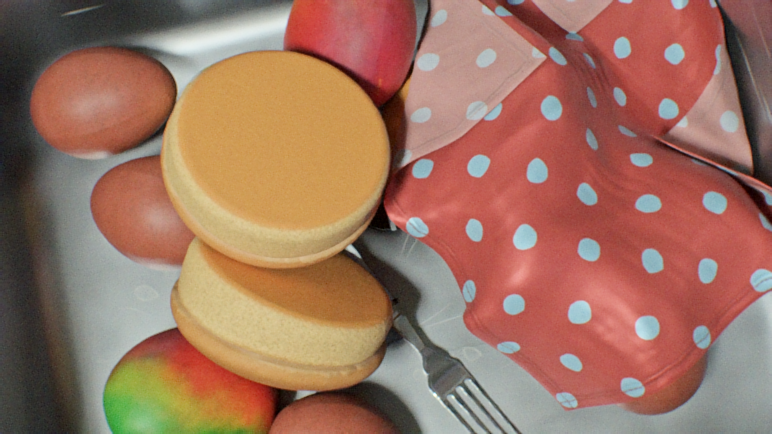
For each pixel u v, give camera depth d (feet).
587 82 1.973
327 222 1.714
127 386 1.763
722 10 2.046
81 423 1.990
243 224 1.686
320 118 1.797
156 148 2.128
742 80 2.028
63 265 2.071
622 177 1.908
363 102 1.832
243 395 1.818
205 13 2.147
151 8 2.095
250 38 2.176
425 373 1.987
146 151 2.127
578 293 1.795
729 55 2.058
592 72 2.023
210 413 1.776
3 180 2.044
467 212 1.848
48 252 2.070
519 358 1.904
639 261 1.809
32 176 2.106
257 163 1.730
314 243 1.730
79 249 2.080
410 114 1.973
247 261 1.760
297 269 1.835
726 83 2.013
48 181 2.113
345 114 1.812
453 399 1.993
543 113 1.852
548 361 1.885
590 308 1.799
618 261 1.800
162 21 2.140
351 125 1.805
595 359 1.832
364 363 1.785
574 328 1.817
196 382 1.781
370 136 1.804
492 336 1.859
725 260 1.854
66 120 1.963
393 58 1.920
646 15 2.168
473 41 1.991
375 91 1.940
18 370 1.888
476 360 2.011
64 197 2.106
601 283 1.791
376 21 1.887
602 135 1.949
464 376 1.999
